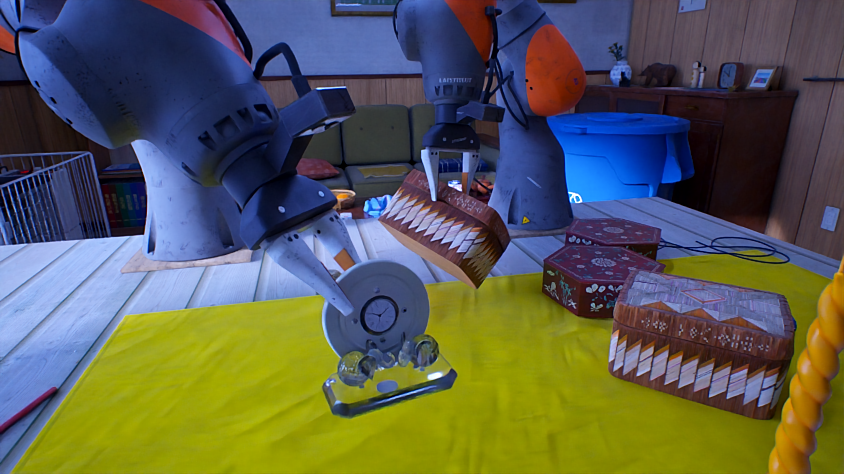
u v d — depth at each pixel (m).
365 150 3.617
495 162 3.485
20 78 3.255
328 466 0.526
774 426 0.574
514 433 0.570
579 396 0.632
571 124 2.328
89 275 1.040
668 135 2.233
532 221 1.245
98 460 0.539
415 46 0.788
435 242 0.801
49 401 0.639
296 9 3.535
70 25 0.371
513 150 1.251
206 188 1.088
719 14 3.252
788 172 2.879
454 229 0.798
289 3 3.513
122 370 0.703
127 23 0.371
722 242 1.176
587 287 0.809
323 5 3.565
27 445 0.564
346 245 0.446
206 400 0.635
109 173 3.344
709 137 2.816
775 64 2.900
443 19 0.751
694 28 3.466
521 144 1.242
